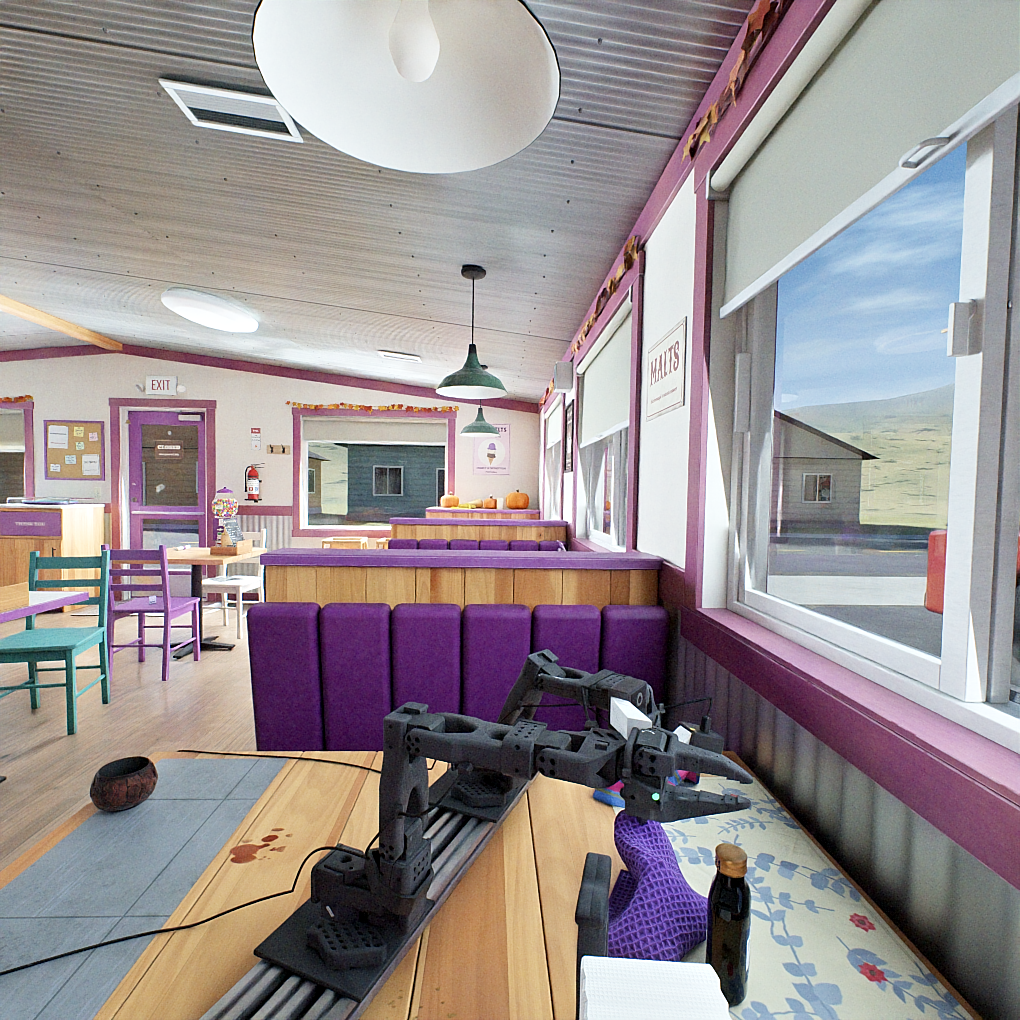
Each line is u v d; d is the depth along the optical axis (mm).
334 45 678
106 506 5948
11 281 3967
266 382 5973
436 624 1459
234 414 5975
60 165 2153
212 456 5967
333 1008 513
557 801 918
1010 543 679
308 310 3679
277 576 1598
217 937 629
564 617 1470
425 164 813
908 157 677
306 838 810
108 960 596
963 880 588
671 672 1543
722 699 1214
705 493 1343
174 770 995
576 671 792
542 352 3936
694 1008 376
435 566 1589
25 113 1834
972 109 617
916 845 653
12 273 3753
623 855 681
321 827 837
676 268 1582
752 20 1009
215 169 2022
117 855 765
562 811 889
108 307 4341
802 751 898
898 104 742
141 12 1330
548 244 2244
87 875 725
